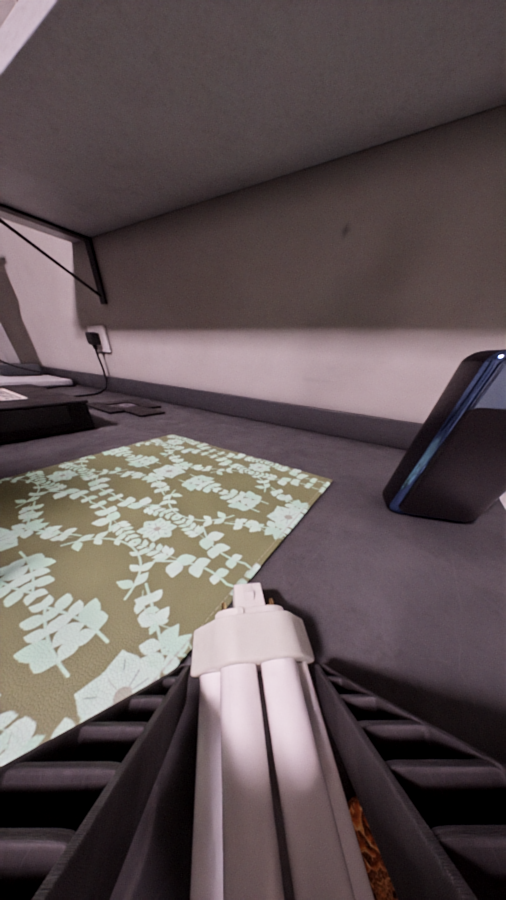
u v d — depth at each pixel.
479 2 0.157
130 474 0.264
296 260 0.357
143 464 0.289
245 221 0.365
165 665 0.105
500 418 0.154
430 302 0.306
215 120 0.247
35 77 0.217
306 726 0.070
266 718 0.085
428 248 0.284
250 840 0.052
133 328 0.603
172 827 0.071
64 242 0.578
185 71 0.205
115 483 0.245
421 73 0.197
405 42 0.178
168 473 0.271
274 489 0.251
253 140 0.267
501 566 0.173
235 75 0.206
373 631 0.126
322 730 0.076
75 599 0.130
